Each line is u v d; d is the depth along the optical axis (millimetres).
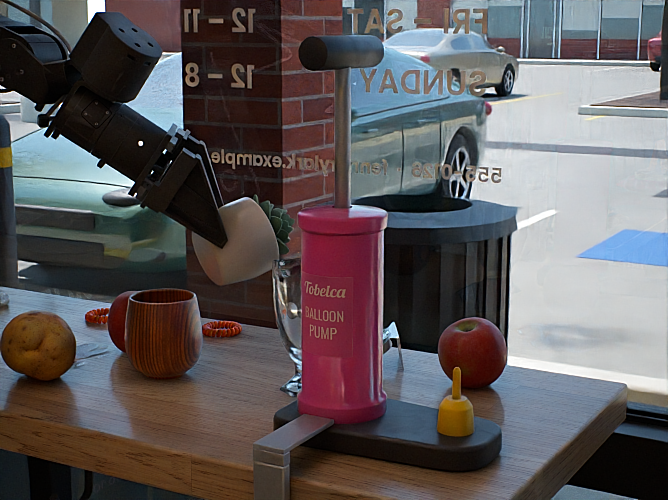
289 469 932
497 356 1118
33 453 1060
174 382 1157
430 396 1115
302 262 978
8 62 1144
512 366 1213
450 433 946
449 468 923
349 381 972
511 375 1182
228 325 1356
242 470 941
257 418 1052
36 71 1132
